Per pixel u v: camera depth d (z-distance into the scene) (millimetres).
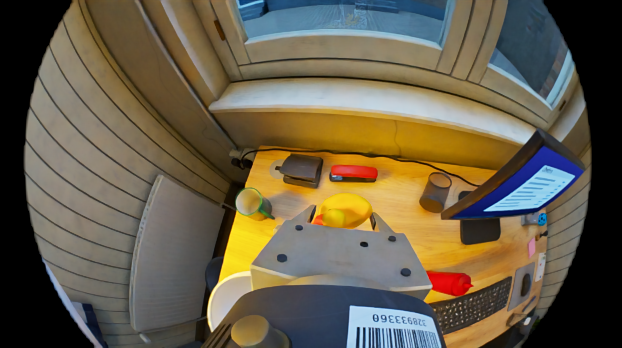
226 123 610
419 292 59
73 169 194
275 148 614
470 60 270
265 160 607
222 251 1134
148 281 438
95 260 220
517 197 164
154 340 304
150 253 499
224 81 514
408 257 85
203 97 492
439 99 380
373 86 428
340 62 420
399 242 104
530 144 87
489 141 367
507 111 318
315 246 101
